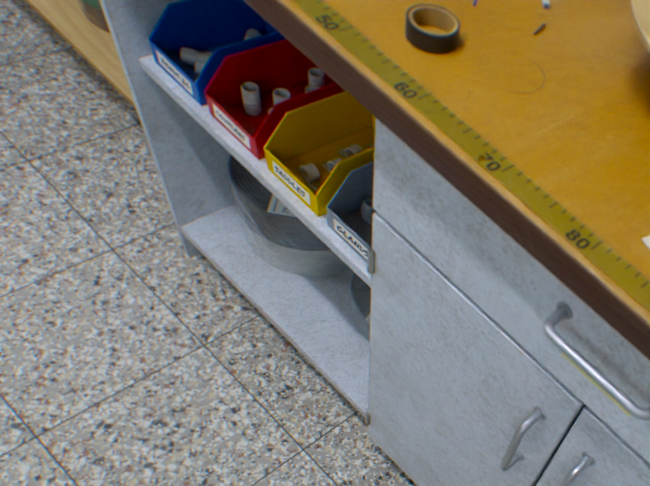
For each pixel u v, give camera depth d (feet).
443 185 1.961
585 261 1.649
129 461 3.703
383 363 3.081
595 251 1.671
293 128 3.074
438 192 1.999
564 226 1.687
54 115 4.783
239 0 3.387
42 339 3.921
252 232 4.086
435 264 2.254
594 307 1.699
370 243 3.065
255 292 4.129
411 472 3.745
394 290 2.572
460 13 2.059
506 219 1.731
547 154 1.823
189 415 3.930
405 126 1.790
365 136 3.420
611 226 1.743
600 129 1.950
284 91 3.242
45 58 5.034
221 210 4.379
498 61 1.984
